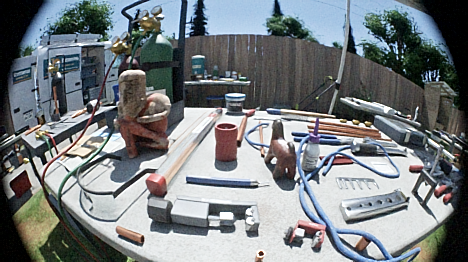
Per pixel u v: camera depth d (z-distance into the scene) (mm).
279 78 3269
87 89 3300
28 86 1039
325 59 2903
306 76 3149
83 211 171
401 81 2475
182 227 197
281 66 3160
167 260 144
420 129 2592
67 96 2329
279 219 215
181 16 516
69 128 416
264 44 3023
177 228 195
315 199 236
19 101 851
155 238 172
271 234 190
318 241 154
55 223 565
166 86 549
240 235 191
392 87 2656
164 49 486
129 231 159
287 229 182
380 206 180
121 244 148
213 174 321
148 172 273
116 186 255
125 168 315
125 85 296
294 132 509
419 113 2495
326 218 187
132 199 232
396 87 2608
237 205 219
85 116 566
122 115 359
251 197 262
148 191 258
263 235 190
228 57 3243
